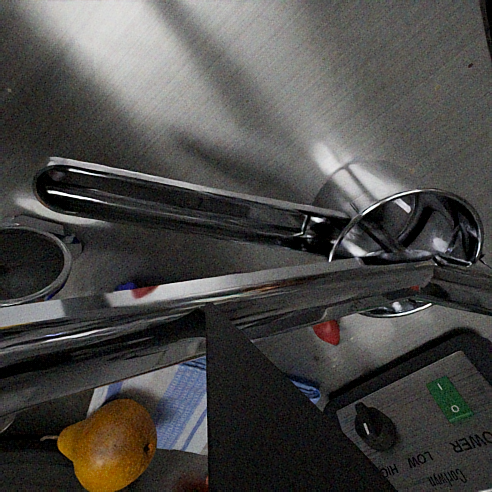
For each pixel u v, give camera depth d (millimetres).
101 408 306
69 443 311
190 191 156
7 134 214
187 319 80
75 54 194
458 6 195
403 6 192
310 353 344
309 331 327
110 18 186
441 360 312
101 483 279
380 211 246
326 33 195
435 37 201
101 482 279
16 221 239
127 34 190
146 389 339
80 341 65
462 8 196
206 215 167
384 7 191
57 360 63
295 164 235
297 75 206
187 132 220
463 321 332
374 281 136
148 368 79
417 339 342
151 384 333
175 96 208
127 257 268
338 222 195
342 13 191
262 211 179
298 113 217
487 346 306
